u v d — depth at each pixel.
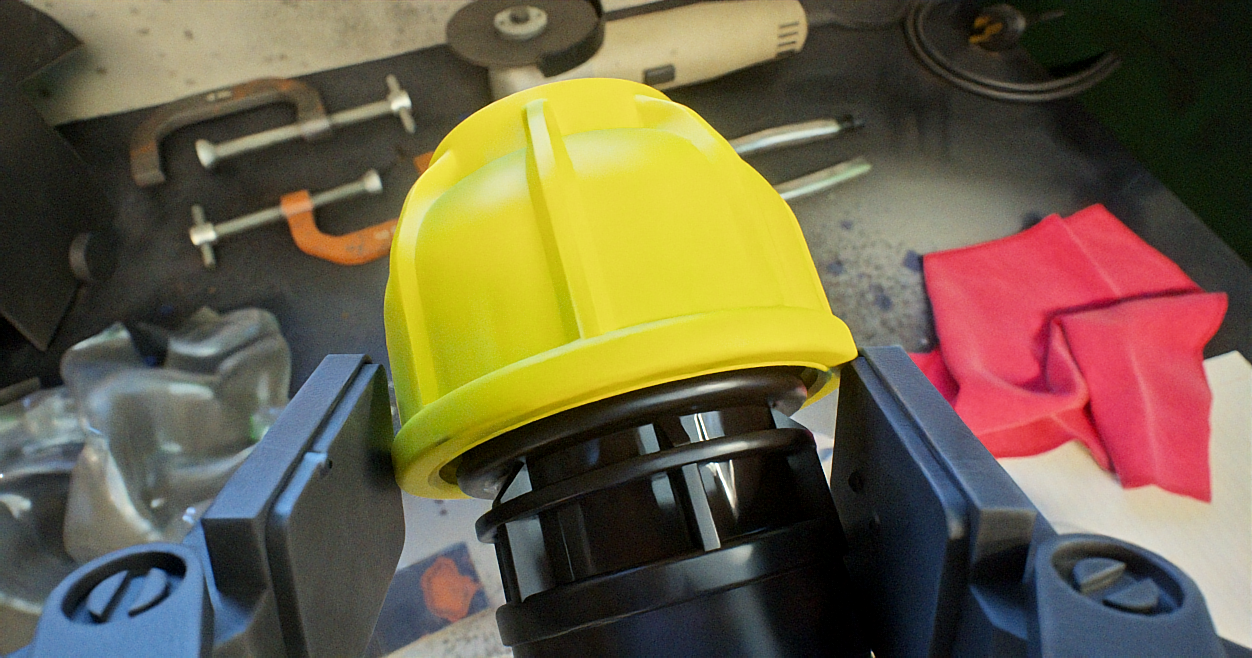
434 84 0.698
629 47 0.635
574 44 0.577
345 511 0.094
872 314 0.550
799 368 0.122
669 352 0.087
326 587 0.088
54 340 0.549
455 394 0.093
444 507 0.475
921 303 0.554
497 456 0.099
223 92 0.679
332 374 0.103
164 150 0.656
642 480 0.095
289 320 0.555
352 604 0.096
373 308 0.560
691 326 0.089
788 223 0.111
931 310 0.551
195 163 0.647
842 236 0.590
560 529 0.098
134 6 0.653
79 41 0.575
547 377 0.088
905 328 0.543
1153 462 0.461
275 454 0.085
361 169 0.639
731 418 0.101
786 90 0.685
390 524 0.113
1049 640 0.062
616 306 0.091
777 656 0.088
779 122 0.662
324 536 0.087
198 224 0.588
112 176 0.640
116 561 0.074
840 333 0.102
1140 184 0.615
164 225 0.608
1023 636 0.070
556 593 0.093
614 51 0.633
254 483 0.080
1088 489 0.474
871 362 0.104
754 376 0.099
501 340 0.093
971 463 0.081
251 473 0.082
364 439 0.102
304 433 0.089
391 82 0.681
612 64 0.634
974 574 0.076
